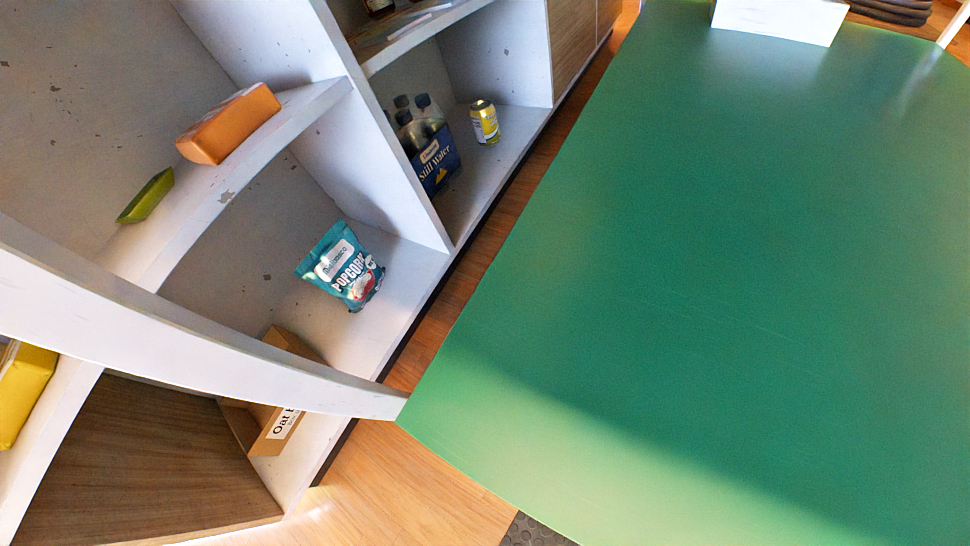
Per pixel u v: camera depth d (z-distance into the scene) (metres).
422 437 0.276
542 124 0.722
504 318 0.326
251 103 0.226
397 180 0.401
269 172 0.496
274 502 0.364
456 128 0.810
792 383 0.198
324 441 0.412
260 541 0.419
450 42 0.707
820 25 0.447
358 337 0.505
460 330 0.332
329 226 0.667
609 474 0.215
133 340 0.082
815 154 0.316
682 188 0.354
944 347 0.143
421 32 0.304
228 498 0.307
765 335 0.230
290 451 0.414
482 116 0.625
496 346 0.310
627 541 0.181
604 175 0.403
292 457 0.407
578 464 0.227
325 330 0.534
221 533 0.256
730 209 0.315
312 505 0.447
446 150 0.596
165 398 0.390
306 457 0.402
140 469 0.238
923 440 0.121
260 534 0.427
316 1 0.191
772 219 0.289
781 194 0.302
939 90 0.291
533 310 0.321
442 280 0.630
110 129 0.253
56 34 0.158
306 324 0.556
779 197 0.301
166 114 0.310
